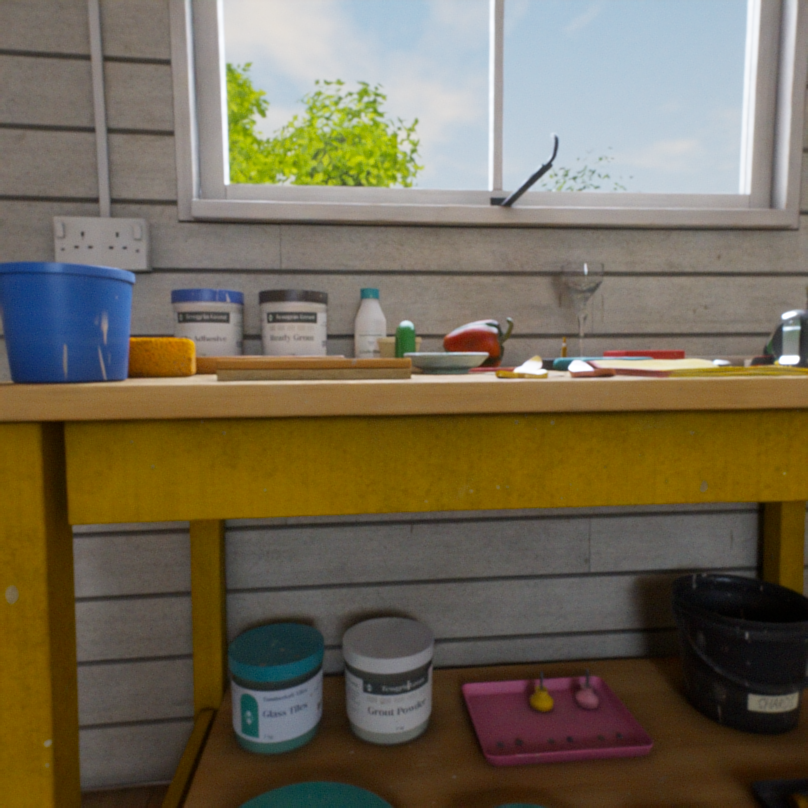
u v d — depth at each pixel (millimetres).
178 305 971
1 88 1056
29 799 470
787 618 1070
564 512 1214
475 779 872
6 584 458
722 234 1210
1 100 1057
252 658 939
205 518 485
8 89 1057
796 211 1223
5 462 452
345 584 1181
